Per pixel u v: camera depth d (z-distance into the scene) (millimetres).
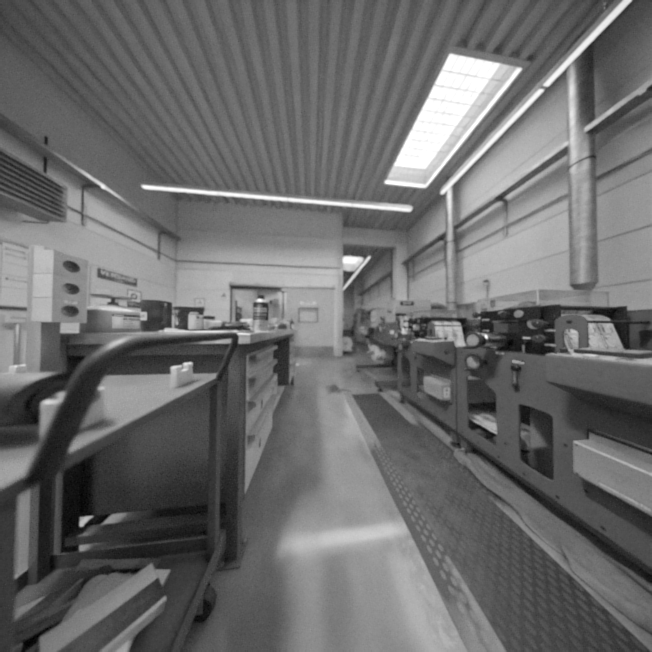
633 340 770
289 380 2033
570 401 664
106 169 3145
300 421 1529
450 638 459
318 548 645
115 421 264
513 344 902
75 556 499
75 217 2738
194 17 2019
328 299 5155
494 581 561
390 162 3713
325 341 5125
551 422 872
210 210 4894
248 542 662
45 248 501
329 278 5239
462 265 3981
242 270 4964
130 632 330
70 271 530
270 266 5052
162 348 593
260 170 3908
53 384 236
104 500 608
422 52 2247
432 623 482
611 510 572
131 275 3595
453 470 1001
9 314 2146
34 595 446
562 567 595
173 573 487
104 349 187
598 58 2104
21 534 481
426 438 1295
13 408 207
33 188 2044
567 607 508
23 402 215
